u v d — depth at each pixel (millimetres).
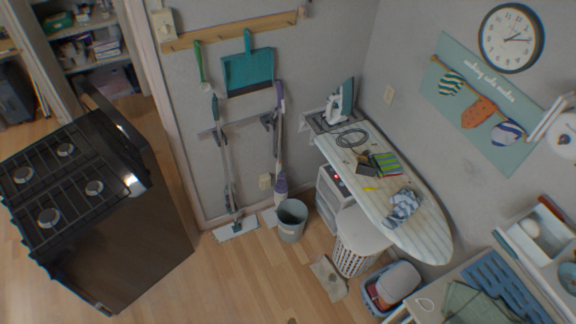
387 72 1838
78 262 1543
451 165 1627
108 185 1610
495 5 1144
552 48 1013
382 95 1948
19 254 2278
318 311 2186
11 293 2097
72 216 1524
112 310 1993
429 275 2092
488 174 1435
